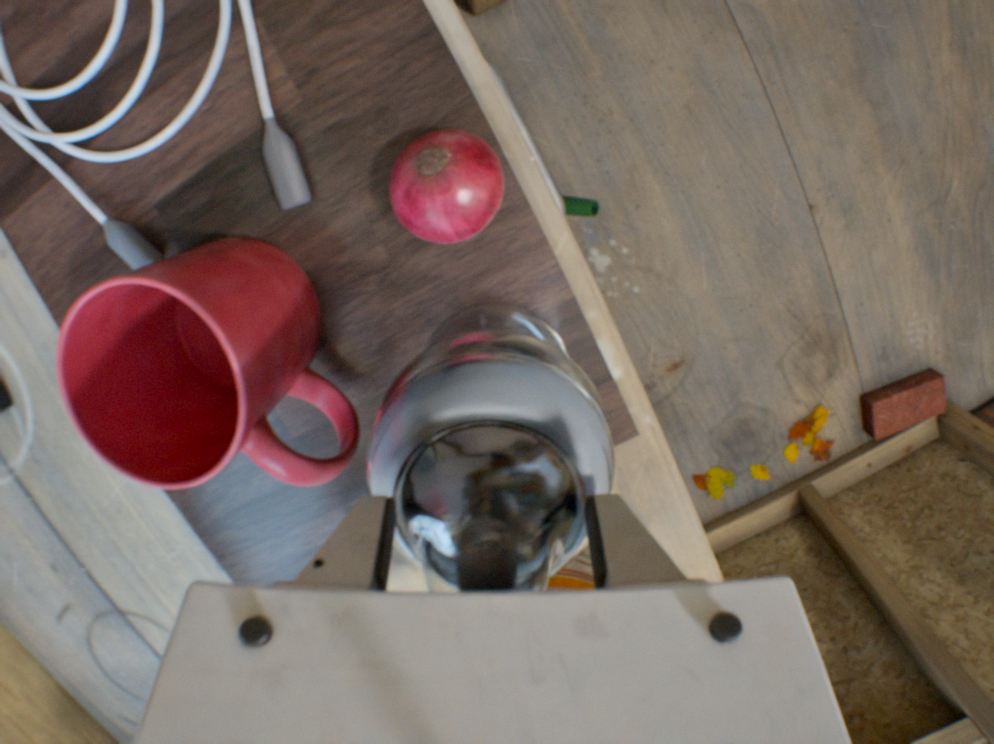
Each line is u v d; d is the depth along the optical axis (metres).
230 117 0.256
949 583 0.895
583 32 0.985
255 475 0.319
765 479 1.278
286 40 0.244
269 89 0.252
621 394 0.303
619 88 1.018
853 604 0.985
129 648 0.373
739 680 0.091
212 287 0.202
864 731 0.768
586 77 1.013
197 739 0.082
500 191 0.242
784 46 0.979
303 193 0.258
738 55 0.989
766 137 1.040
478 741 0.085
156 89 0.250
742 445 1.255
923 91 0.991
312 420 0.307
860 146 1.036
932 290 1.130
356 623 0.101
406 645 0.098
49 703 0.380
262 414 0.224
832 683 0.872
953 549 0.947
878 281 1.128
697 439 1.250
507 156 0.265
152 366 0.260
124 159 0.261
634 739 0.084
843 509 1.204
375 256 0.279
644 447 0.313
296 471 0.224
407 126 0.259
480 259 0.279
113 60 0.244
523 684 0.093
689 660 0.095
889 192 1.064
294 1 0.238
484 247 0.277
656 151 1.056
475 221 0.240
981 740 0.621
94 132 0.252
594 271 1.133
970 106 0.995
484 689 0.092
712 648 0.097
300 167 0.259
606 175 1.073
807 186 1.068
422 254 0.279
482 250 0.278
